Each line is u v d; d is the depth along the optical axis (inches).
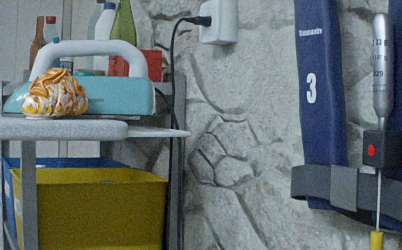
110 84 40.82
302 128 33.30
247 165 45.17
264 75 42.83
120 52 42.13
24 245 50.34
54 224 53.03
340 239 34.22
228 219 48.07
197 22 46.55
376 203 26.91
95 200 54.50
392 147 25.21
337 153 30.92
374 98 25.71
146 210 56.74
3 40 110.75
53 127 33.76
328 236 35.36
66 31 117.57
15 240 64.85
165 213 61.64
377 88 25.52
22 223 50.67
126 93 40.82
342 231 34.07
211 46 51.30
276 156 41.25
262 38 43.08
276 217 41.13
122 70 55.40
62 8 115.15
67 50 40.74
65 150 118.75
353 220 33.13
